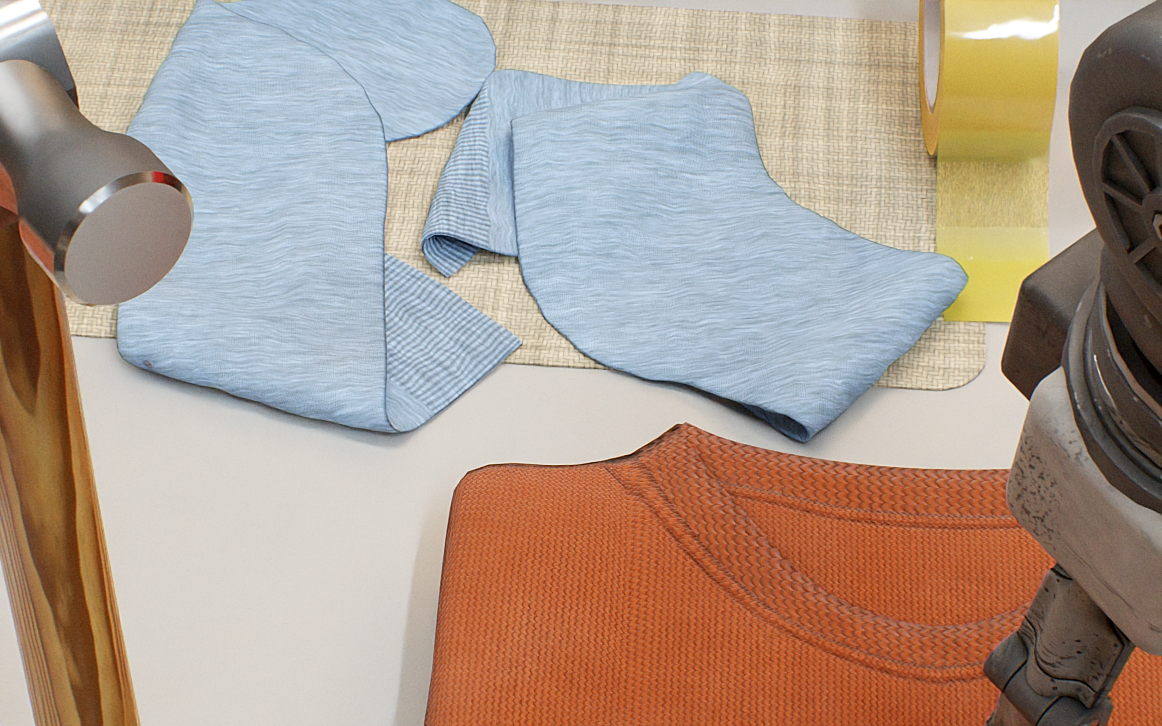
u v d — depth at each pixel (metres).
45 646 0.671
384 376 0.934
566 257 0.977
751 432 0.931
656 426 0.933
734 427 0.933
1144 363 0.549
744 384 0.933
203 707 0.857
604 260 0.978
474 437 0.931
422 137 1.028
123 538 0.902
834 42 1.062
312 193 1.001
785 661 0.823
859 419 0.935
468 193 0.993
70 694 0.680
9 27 0.549
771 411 0.923
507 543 0.851
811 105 1.038
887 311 0.945
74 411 0.622
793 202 1.000
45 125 0.537
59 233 0.520
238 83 1.039
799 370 0.929
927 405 0.939
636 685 0.821
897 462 0.922
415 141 1.026
